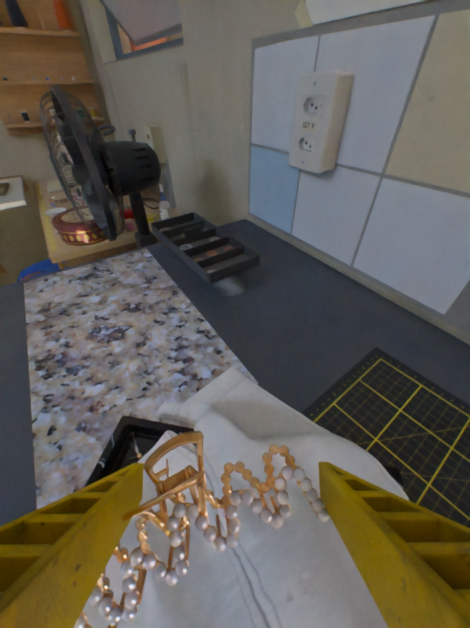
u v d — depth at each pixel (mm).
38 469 246
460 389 302
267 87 472
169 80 762
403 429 266
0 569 51
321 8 352
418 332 371
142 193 1246
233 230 637
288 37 405
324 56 369
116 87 1172
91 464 248
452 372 319
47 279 488
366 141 364
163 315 406
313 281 469
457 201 305
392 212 371
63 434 270
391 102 323
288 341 362
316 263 515
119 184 568
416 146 319
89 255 864
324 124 370
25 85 1221
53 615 50
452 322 359
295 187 504
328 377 317
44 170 1439
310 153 407
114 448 231
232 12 481
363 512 66
